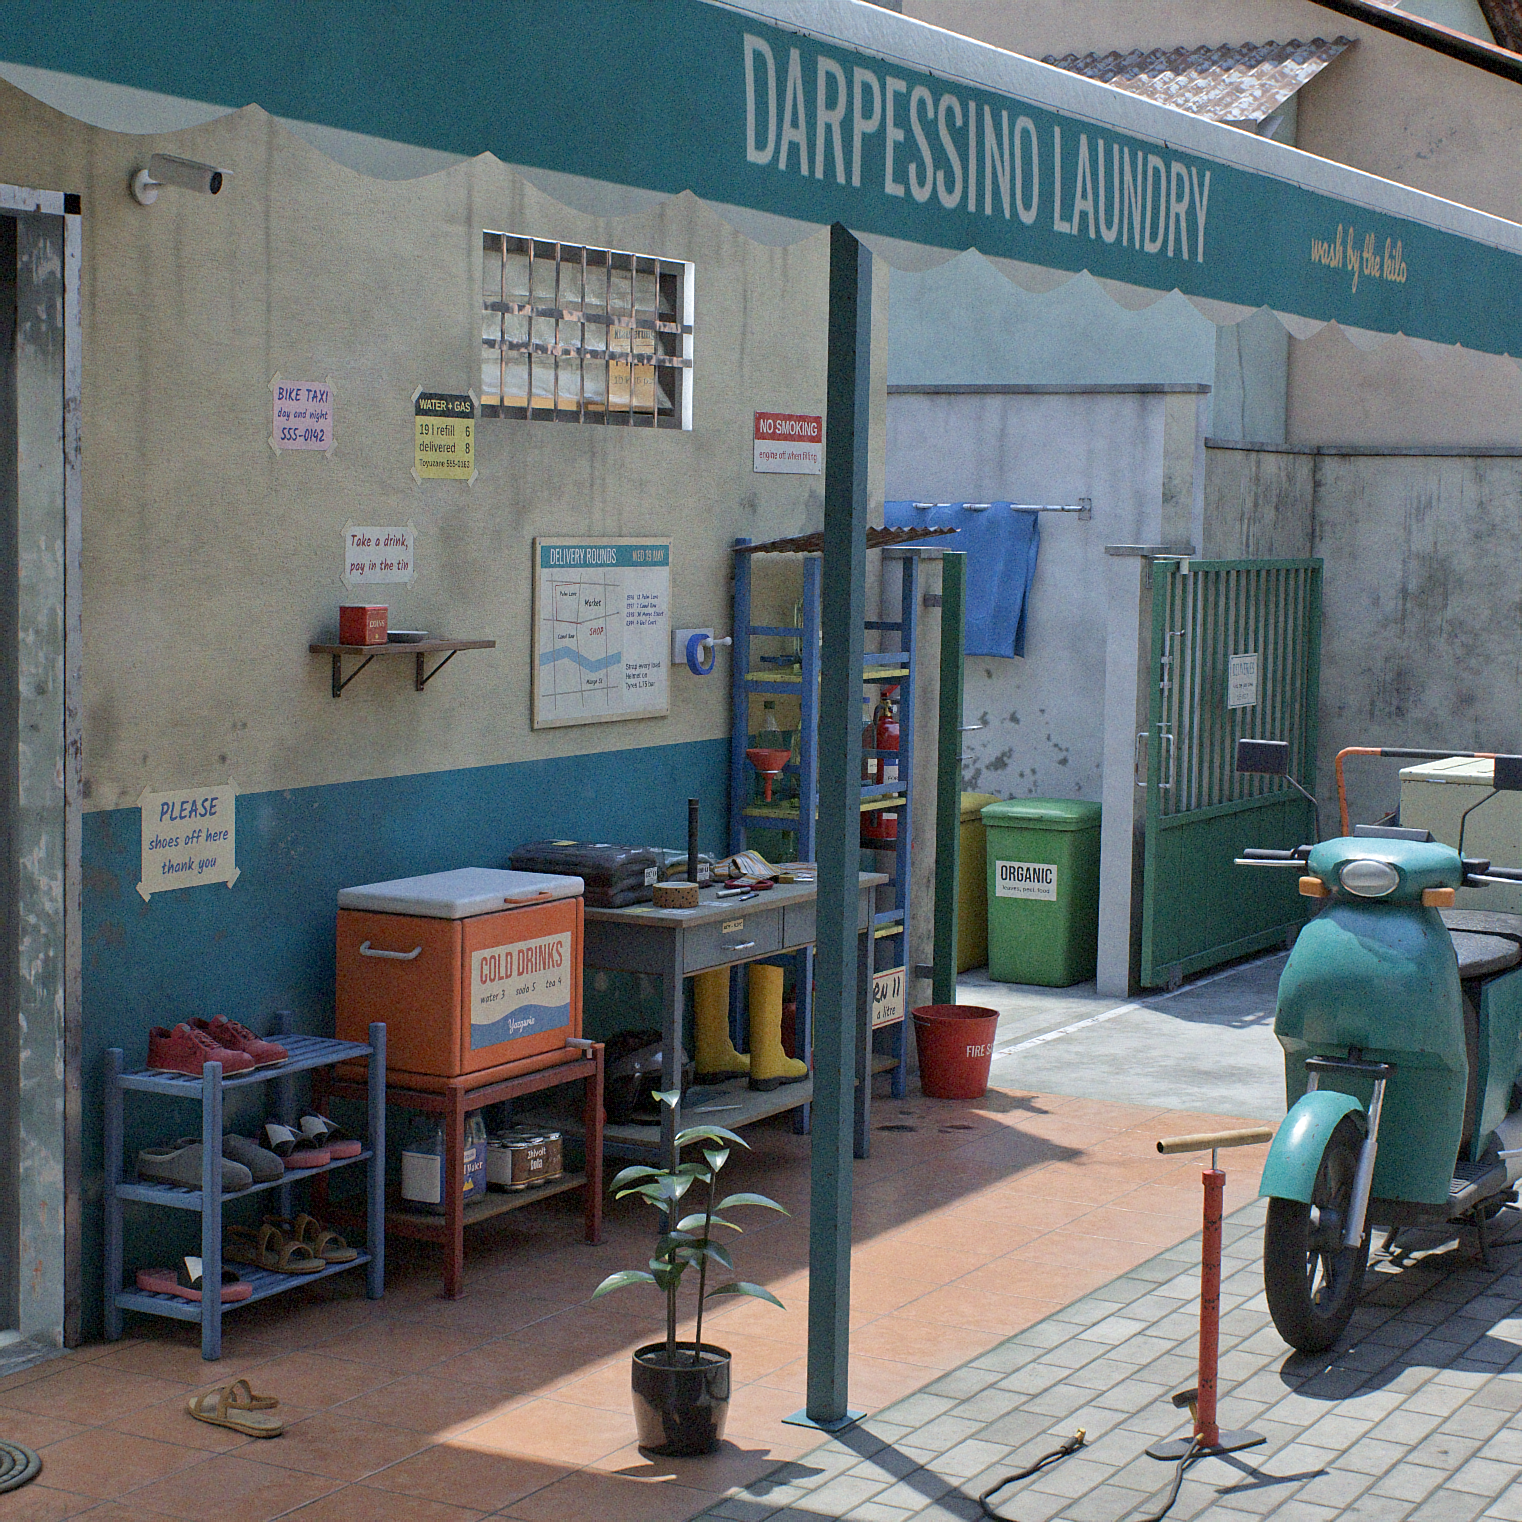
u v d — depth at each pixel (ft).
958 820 29.795
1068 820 35.386
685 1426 17.839
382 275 22.286
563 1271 22.145
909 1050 30.055
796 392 28.001
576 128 7.467
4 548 19.915
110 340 19.736
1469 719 39.038
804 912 24.920
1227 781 37.651
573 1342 20.283
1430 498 39.103
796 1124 27.130
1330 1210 20.317
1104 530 36.607
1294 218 12.143
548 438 24.369
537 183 7.333
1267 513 38.362
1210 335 38.042
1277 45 40.180
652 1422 17.888
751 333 27.191
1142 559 34.733
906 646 28.475
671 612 26.162
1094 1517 16.966
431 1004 21.409
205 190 19.603
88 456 19.614
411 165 6.912
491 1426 18.417
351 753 22.291
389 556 22.558
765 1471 17.656
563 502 24.619
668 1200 18.117
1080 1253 22.974
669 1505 17.028
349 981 21.762
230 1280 20.198
